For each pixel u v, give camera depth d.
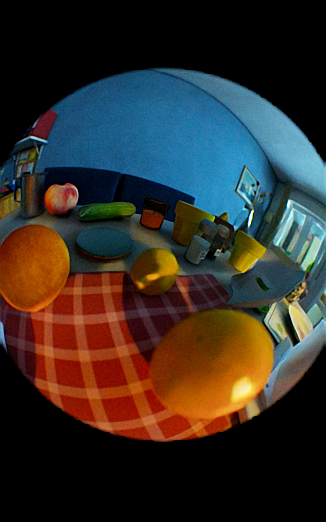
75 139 0.469
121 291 0.118
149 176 0.965
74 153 0.559
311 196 0.723
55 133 0.296
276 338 0.098
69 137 0.421
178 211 0.259
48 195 0.146
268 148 0.799
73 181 0.642
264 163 1.142
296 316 0.150
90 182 0.713
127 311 0.101
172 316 0.113
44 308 0.059
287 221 1.485
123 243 0.179
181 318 0.114
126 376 0.050
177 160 0.935
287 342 0.074
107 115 0.428
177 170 1.003
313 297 0.733
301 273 0.088
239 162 1.080
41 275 0.051
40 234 0.060
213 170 1.092
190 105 0.502
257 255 0.242
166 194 1.015
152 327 0.096
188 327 0.050
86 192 0.741
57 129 0.275
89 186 0.727
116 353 0.064
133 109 0.460
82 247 0.133
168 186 1.083
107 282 0.120
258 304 0.095
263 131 0.525
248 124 0.592
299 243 1.240
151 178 0.983
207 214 0.235
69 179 0.615
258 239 2.151
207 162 1.015
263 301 0.089
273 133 0.412
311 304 0.757
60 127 0.280
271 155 0.903
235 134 0.790
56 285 0.066
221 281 0.208
